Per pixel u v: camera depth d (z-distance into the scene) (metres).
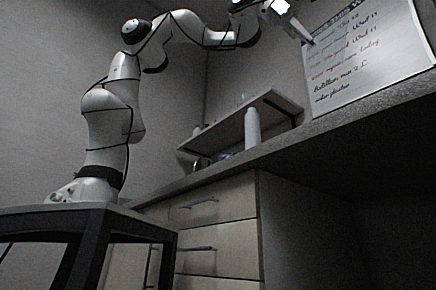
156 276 0.937
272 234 0.653
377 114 0.450
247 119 0.766
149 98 1.902
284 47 1.632
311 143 0.559
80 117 1.524
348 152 0.595
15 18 1.518
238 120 1.434
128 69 0.885
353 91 1.132
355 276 0.841
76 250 0.836
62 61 1.577
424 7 1.062
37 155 1.323
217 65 2.328
